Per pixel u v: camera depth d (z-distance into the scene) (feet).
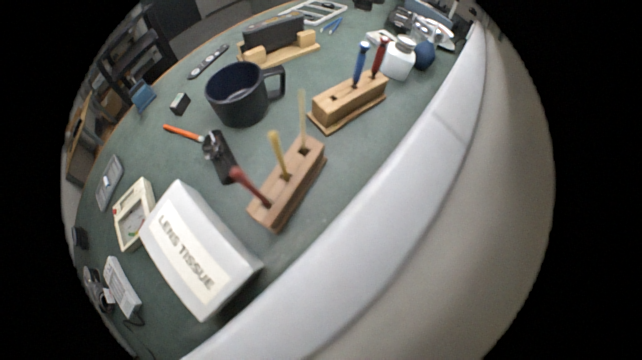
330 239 0.329
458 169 0.369
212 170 0.979
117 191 0.943
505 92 0.268
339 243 0.327
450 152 0.378
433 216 0.338
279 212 0.758
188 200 0.730
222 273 0.650
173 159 1.002
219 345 0.263
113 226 0.868
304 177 0.822
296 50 1.199
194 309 0.598
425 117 0.407
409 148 0.379
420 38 1.116
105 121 4.746
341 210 0.919
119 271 0.738
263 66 1.149
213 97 0.937
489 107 0.370
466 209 0.258
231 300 0.790
